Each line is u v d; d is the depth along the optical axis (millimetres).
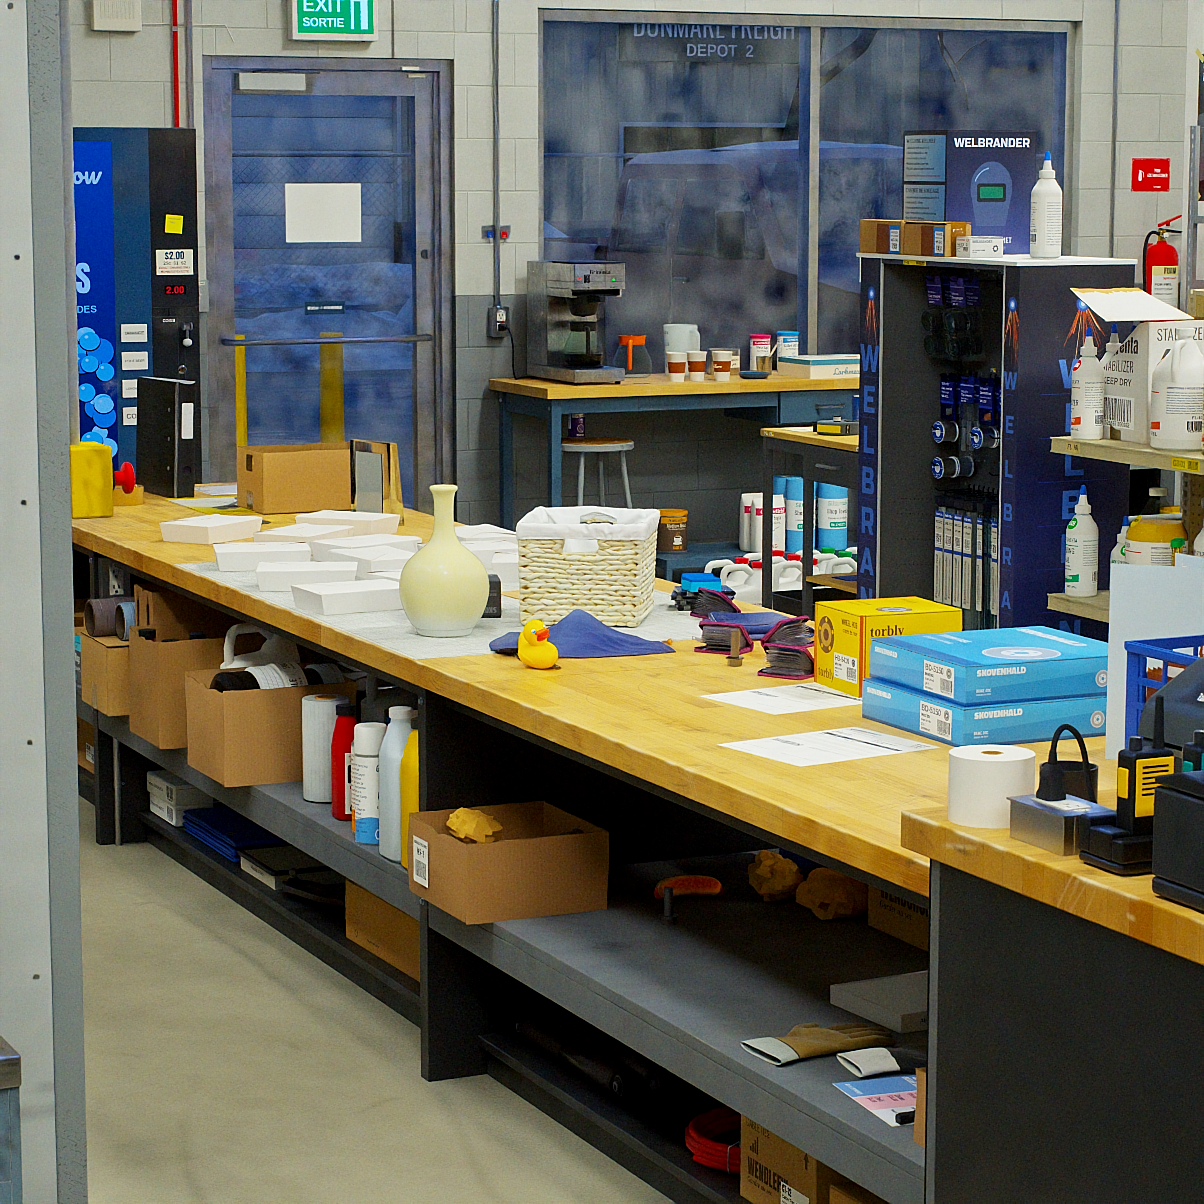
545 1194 5160
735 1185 4964
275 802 6510
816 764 4719
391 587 6320
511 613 6284
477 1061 5825
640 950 5260
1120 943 3254
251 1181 5224
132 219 10500
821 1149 4391
